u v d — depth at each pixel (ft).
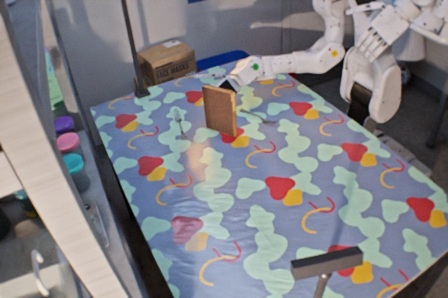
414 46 8.162
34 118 0.787
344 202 3.591
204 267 3.155
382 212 3.438
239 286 2.983
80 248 1.077
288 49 8.927
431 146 7.663
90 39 6.729
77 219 1.009
